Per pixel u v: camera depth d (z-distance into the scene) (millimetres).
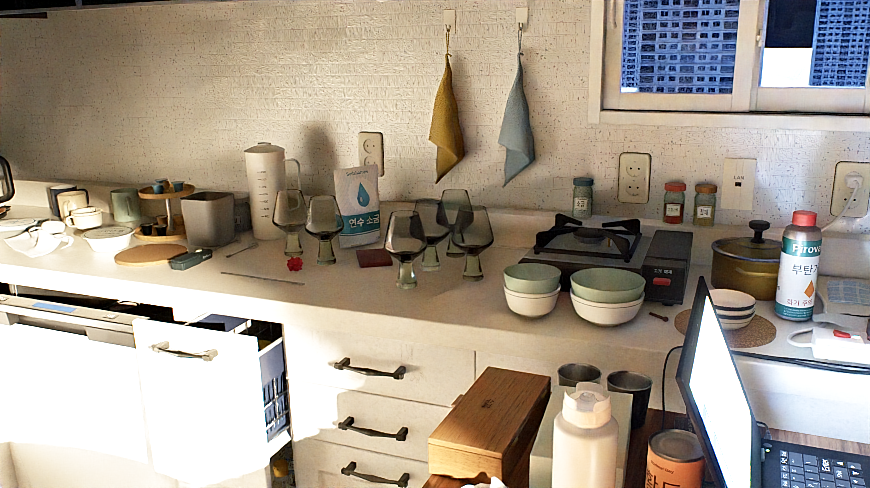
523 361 1379
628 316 1330
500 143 1820
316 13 1973
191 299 1619
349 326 1480
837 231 1642
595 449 822
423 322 1414
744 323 1295
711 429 816
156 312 2453
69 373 1767
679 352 1246
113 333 1641
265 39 2052
